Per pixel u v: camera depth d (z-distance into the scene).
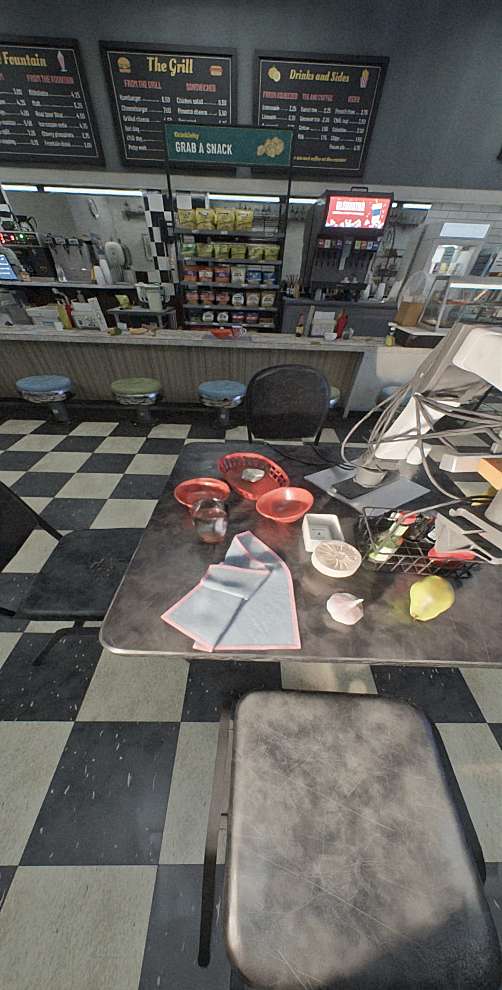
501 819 0.763
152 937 0.613
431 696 0.984
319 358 2.545
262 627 0.470
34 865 0.681
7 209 3.140
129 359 2.555
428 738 0.564
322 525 0.653
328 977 0.369
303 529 0.636
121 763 0.826
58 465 2.042
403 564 0.541
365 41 2.250
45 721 0.896
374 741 0.558
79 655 1.051
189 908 0.642
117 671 1.014
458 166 2.738
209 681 0.998
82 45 2.265
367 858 0.446
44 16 2.175
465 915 0.408
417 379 0.485
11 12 2.163
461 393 0.470
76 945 0.603
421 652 0.448
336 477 0.814
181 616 0.481
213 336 2.460
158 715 0.918
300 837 0.460
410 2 2.131
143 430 2.526
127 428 2.547
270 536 0.635
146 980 0.576
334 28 2.209
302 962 0.376
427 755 0.543
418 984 0.367
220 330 2.431
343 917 0.403
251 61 2.317
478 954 0.384
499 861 0.708
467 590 0.540
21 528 0.836
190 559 0.577
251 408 1.320
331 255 3.006
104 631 0.458
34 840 0.711
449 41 2.249
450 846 0.457
